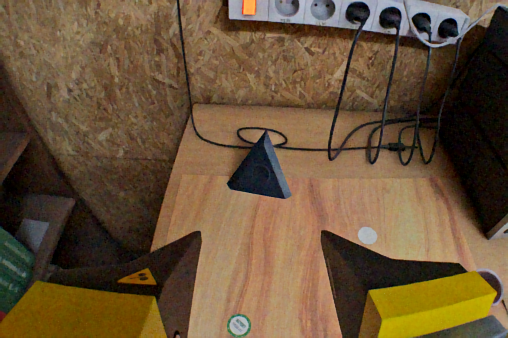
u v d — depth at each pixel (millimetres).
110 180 725
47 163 613
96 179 718
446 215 455
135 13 430
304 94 593
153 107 573
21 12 373
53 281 59
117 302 56
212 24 468
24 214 638
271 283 342
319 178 479
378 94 610
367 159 528
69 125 574
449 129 557
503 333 64
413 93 616
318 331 305
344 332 90
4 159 465
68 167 673
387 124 608
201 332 282
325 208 438
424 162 525
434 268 85
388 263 92
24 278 497
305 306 326
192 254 104
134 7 422
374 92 606
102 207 817
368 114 628
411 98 626
